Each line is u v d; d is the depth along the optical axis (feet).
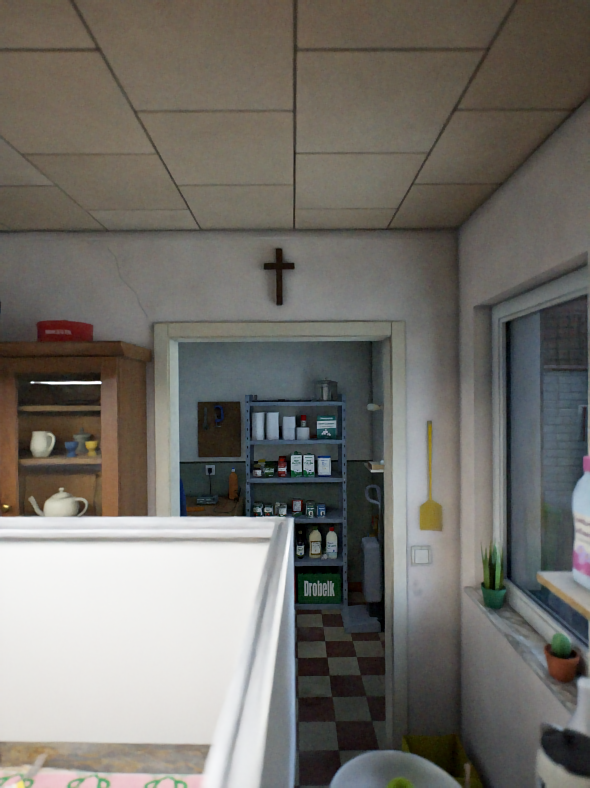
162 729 4.029
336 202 5.484
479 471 5.917
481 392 5.909
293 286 6.402
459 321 6.393
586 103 3.582
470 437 6.030
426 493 6.441
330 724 8.098
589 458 3.061
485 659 5.612
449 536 6.449
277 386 13.495
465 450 6.209
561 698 3.818
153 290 6.386
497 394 5.730
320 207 5.627
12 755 3.911
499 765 5.249
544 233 4.222
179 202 5.445
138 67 3.194
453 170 4.717
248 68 3.213
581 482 3.108
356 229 6.402
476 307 5.899
